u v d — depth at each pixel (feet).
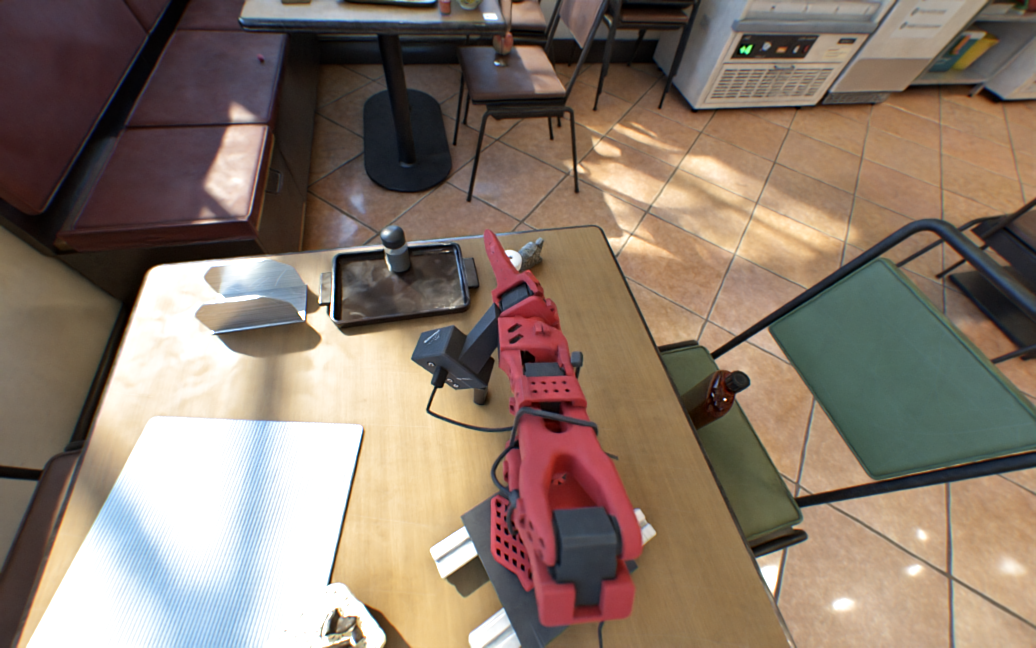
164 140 3.663
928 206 6.762
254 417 1.503
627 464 1.540
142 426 1.447
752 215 6.179
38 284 3.017
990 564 3.671
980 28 9.310
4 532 2.573
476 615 1.237
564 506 0.795
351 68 7.444
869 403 2.014
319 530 1.311
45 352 2.998
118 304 3.741
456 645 1.192
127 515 1.283
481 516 1.285
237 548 1.263
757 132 7.575
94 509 1.294
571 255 2.126
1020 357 5.081
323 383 1.602
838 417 2.149
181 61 4.459
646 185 6.333
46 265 3.099
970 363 1.683
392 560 1.295
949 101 9.195
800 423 4.280
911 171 7.332
